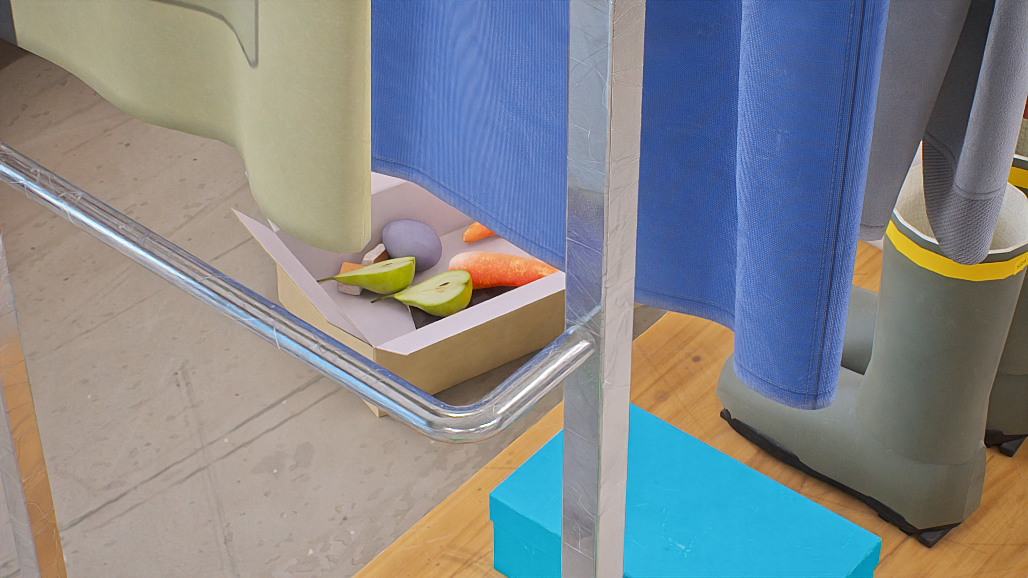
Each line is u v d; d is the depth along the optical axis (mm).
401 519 2494
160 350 2700
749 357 1531
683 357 2359
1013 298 1978
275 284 2789
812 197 1421
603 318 1109
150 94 1041
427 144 1679
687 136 1505
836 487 2218
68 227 2873
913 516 2144
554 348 1111
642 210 1557
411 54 1636
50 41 1081
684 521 2048
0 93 3088
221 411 2622
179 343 2709
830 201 1422
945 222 1606
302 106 946
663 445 2121
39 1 1070
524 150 1591
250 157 1002
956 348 2001
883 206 1631
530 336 2675
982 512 2192
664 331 2389
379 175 2759
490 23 1544
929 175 1633
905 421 2086
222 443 2583
